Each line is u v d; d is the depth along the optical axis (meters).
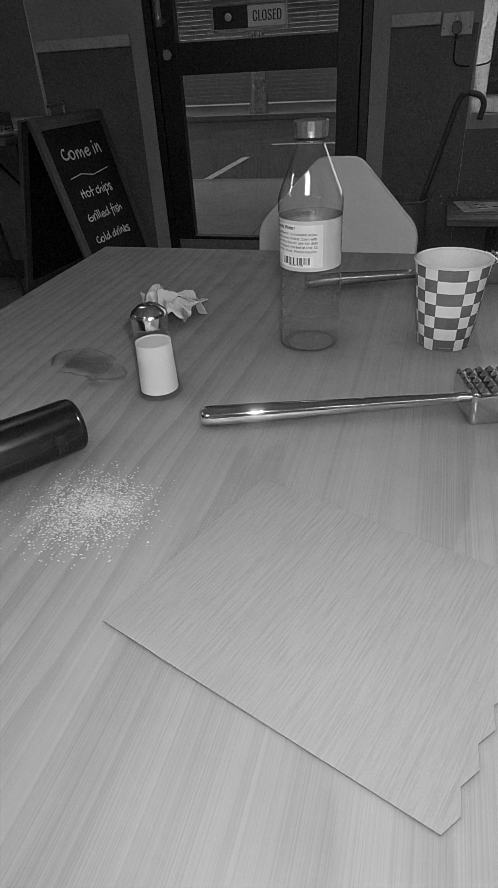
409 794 0.253
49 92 2.830
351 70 2.458
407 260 0.881
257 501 0.423
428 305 0.595
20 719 0.294
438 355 0.609
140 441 0.502
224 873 0.234
